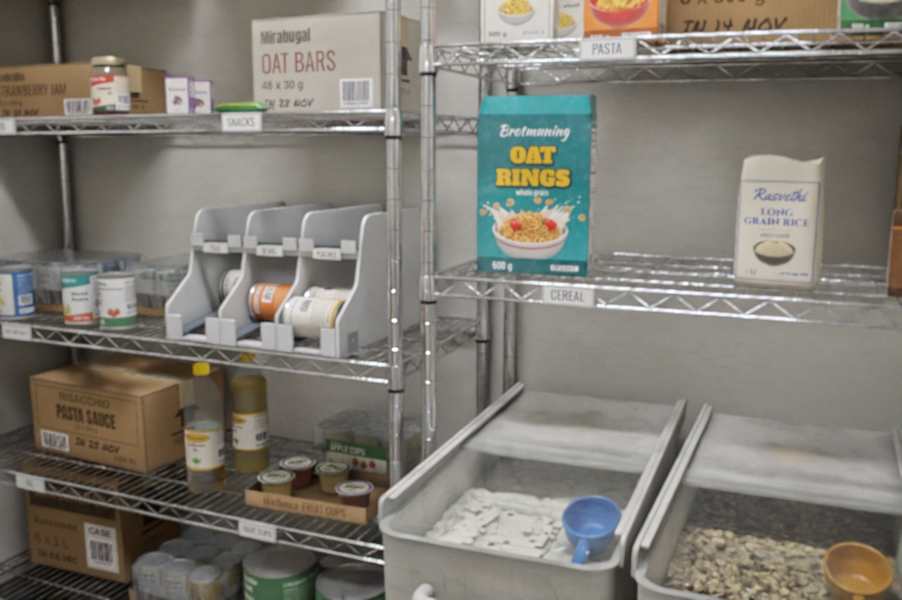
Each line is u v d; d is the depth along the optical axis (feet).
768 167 4.242
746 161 4.298
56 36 7.274
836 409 5.474
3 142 7.018
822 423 5.520
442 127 6.194
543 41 4.287
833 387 5.460
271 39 5.840
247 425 6.208
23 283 6.157
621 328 5.928
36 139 7.322
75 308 5.973
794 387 5.552
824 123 5.238
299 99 5.819
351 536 7.063
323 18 5.644
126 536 6.822
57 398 6.543
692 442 4.829
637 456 4.770
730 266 5.586
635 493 4.113
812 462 4.670
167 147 7.150
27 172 7.262
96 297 6.055
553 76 5.758
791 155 5.339
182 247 7.254
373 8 6.250
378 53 5.512
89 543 6.906
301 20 5.718
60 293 6.386
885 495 4.215
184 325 5.639
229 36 6.752
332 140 6.549
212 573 6.285
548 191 4.679
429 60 4.522
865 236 5.250
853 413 5.438
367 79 5.575
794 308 5.476
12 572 6.995
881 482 4.382
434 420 4.893
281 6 6.535
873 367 5.350
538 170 4.677
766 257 4.307
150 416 6.234
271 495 5.637
